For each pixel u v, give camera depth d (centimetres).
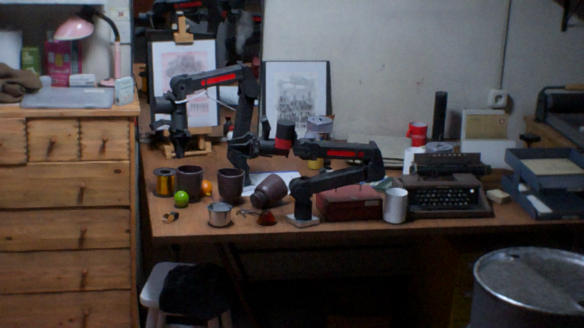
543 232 382.6
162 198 364.9
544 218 358.8
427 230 349.6
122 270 398.1
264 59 422.3
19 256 388.9
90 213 387.7
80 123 376.1
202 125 411.4
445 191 362.5
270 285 455.8
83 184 379.4
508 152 381.6
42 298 396.5
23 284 392.9
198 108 409.6
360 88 433.7
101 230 390.7
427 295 396.0
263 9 415.3
